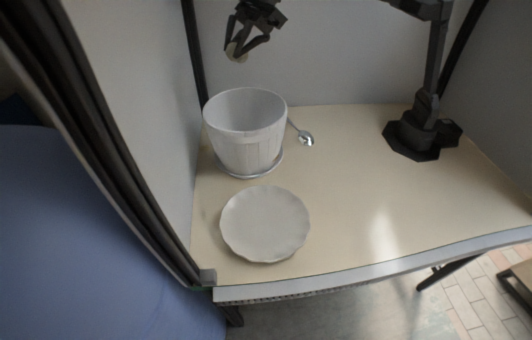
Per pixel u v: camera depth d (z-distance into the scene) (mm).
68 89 138
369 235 511
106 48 222
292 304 1029
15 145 246
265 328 954
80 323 230
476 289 991
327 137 749
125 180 209
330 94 851
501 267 1056
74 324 224
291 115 835
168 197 409
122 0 252
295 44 706
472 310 927
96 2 199
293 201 560
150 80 356
